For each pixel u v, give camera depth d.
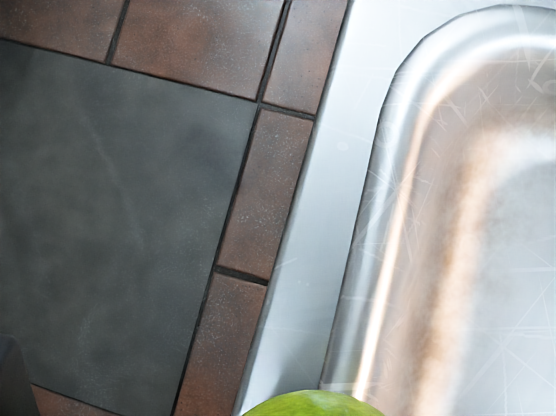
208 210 1.063
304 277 0.207
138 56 1.095
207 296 1.056
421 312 0.195
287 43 1.069
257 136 1.064
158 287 1.063
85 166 1.091
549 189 0.200
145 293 1.065
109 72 1.099
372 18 0.211
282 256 0.209
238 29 1.080
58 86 1.107
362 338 0.182
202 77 1.081
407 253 0.186
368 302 0.183
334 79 0.211
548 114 0.197
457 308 0.200
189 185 1.070
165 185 1.074
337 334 0.183
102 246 1.078
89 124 1.096
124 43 1.100
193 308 1.055
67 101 1.103
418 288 0.193
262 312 0.209
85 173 1.090
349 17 0.212
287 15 1.073
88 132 1.095
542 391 0.196
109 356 1.064
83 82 1.102
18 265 1.092
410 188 0.185
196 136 1.074
